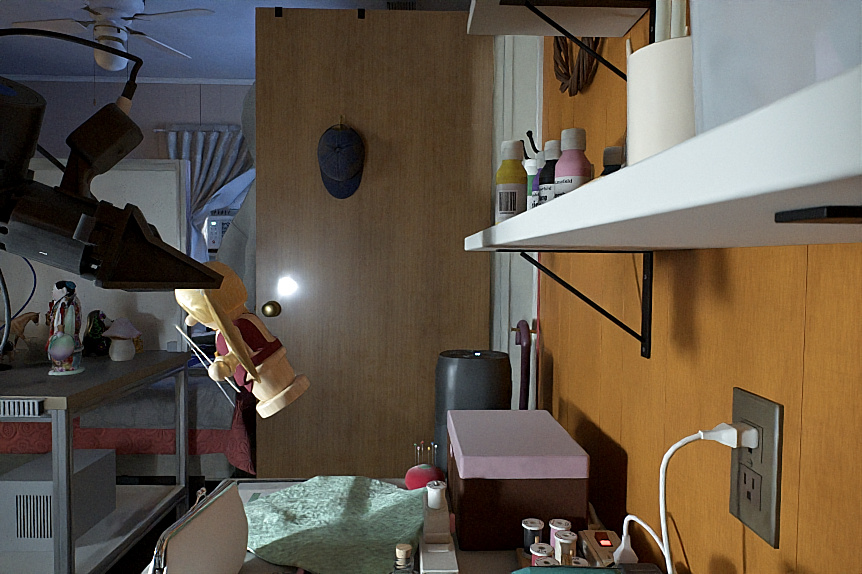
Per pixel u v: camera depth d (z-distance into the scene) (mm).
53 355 1845
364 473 2356
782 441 488
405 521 869
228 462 2611
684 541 663
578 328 1099
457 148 2310
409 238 2321
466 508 804
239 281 508
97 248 418
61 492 1641
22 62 4066
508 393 1205
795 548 471
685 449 662
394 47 2287
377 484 1033
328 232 2312
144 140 4405
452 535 854
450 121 2305
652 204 182
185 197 2383
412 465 2360
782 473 488
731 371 567
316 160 2299
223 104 4407
